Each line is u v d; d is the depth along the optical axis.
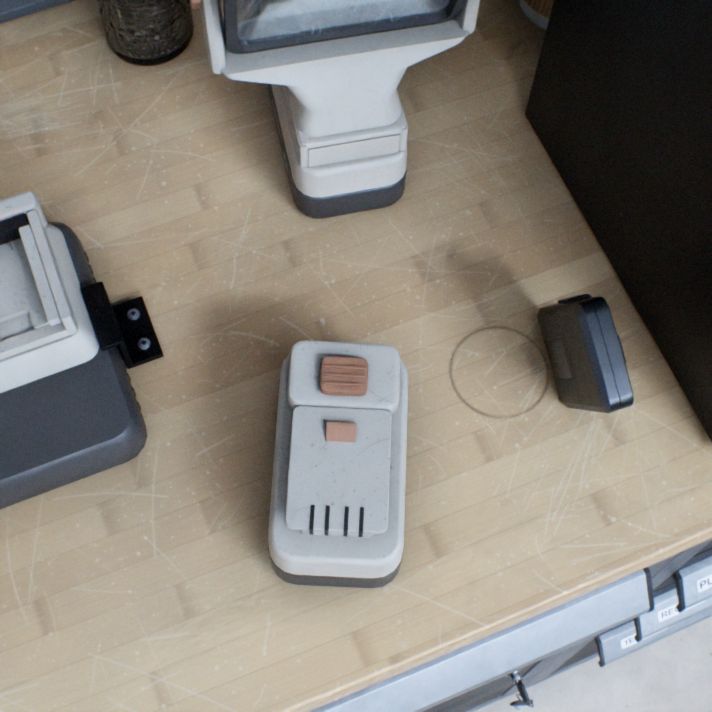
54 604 0.626
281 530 0.591
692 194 0.591
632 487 0.665
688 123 0.569
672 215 0.621
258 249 0.725
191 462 0.664
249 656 0.618
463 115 0.774
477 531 0.651
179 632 0.622
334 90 0.646
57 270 0.642
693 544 0.676
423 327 0.705
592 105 0.666
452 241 0.731
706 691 1.541
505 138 0.767
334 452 0.597
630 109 0.623
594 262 0.728
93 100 0.771
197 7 0.585
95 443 0.631
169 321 0.702
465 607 0.633
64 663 0.613
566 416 0.683
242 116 0.768
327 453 0.597
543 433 0.678
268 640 0.622
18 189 0.739
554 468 0.669
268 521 0.650
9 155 0.750
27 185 0.741
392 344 0.700
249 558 0.641
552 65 0.698
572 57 0.668
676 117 0.578
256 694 0.609
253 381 0.686
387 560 0.587
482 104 0.778
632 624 1.201
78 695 0.606
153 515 0.650
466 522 0.653
